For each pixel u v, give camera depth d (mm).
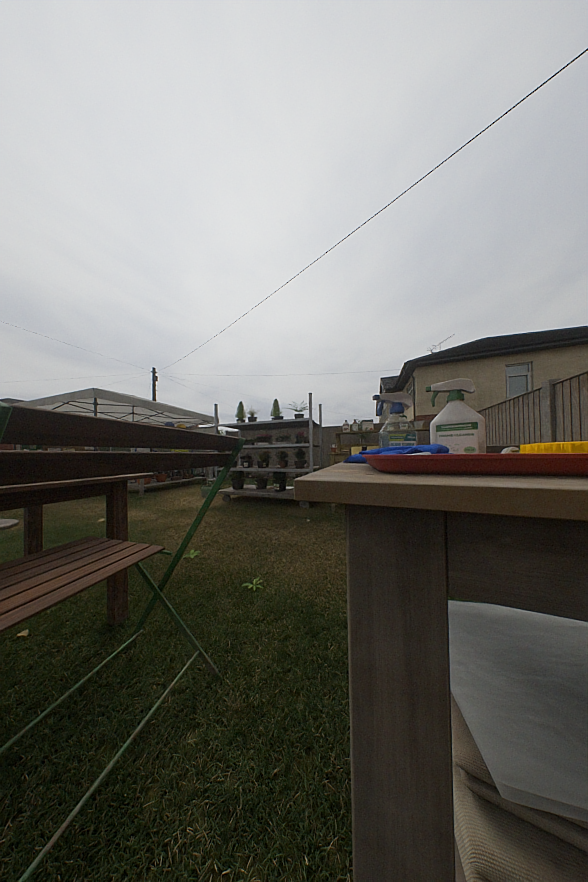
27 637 683
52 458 224
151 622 738
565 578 121
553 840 207
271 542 1401
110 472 290
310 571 1052
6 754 413
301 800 358
